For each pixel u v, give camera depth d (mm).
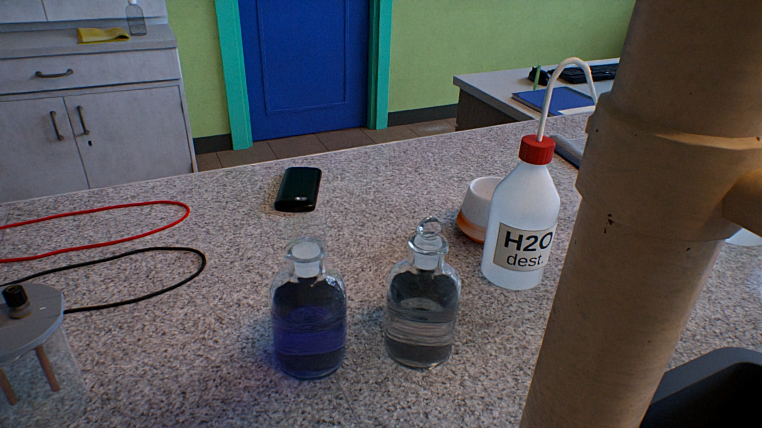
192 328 517
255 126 2985
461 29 3206
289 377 469
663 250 190
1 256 604
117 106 2051
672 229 181
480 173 839
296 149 2972
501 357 500
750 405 519
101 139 2085
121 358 480
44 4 1953
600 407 237
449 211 732
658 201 178
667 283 197
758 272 636
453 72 3336
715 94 160
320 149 2985
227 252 628
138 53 1975
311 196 728
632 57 177
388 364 487
